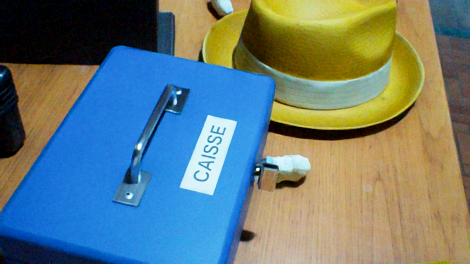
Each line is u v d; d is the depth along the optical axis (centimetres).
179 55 71.0
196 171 45.3
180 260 39.2
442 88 70.5
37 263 41.5
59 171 44.2
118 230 40.6
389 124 64.7
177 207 42.6
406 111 66.7
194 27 75.8
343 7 63.3
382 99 67.6
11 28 63.4
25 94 63.4
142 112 49.9
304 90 63.2
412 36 78.6
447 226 54.6
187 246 40.1
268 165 46.2
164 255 39.4
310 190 56.5
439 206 56.3
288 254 50.7
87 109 49.6
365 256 51.3
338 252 51.3
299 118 63.7
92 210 41.7
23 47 65.5
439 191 57.8
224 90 53.0
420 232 53.8
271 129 62.5
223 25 74.2
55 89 64.4
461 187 58.5
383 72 66.2
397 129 64.2
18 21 62.8
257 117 50.6
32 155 56.9
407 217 55.0
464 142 197.2
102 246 39.5
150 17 63.6
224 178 45.0
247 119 50.3
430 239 53.3
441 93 69.7
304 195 55.9
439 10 262.1
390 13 63.4
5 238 40.0
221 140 48.1
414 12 83.4
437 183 58.6
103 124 48.4
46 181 43.3
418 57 71.1
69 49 66.2
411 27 80.3
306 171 55.6
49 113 61.5
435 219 55.1
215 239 40.7
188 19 77.1
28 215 40.9
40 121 60.5
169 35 70.9
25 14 62.2
